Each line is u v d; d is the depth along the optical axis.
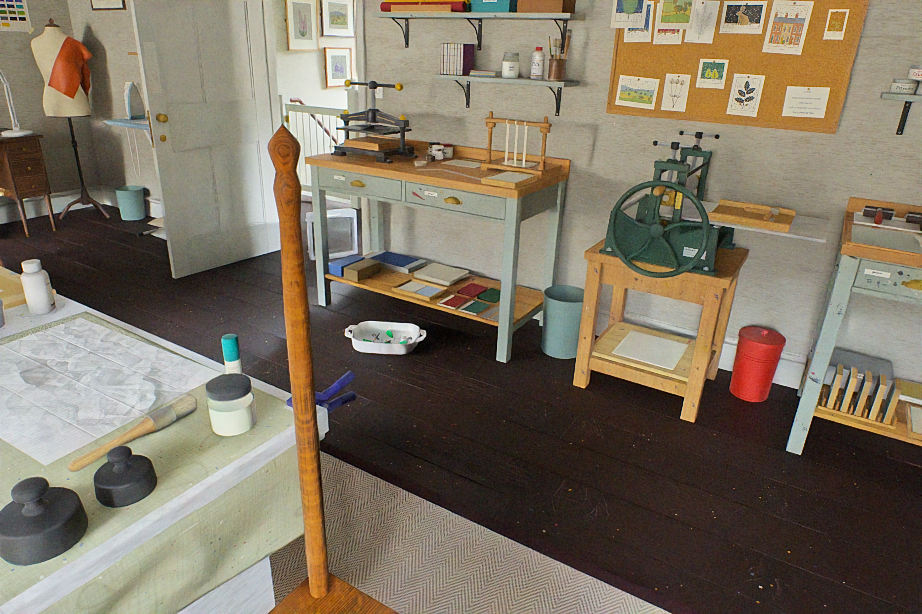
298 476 0.932
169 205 3.791
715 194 2.842
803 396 2.340
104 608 0.694
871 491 2.224
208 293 3.767
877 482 2.272
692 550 1.935
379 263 3.615
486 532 1.976
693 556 1.912
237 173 4.131
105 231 4.893
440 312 3.611
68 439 0.854
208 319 3.417
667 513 2.090
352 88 5.408
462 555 1.882
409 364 3.013
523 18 2.930
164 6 3.464
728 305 2.806
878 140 2.443
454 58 3.151
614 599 1.746
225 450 0.841
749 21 2.539
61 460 0.811
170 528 0.740
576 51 2.972
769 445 2.474
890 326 2.629
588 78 2.983
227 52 3.845
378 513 2.040
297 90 6.122
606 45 2.888
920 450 2.470
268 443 0.864
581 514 2.074
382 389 2.786
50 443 0.843
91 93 5.280
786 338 2.877
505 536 1.961
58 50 4.695
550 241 3.274
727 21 2.581
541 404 2.712
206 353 3.048
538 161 3.214
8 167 4.474
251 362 2.978
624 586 1.789
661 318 3.177
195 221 3.974
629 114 2.917
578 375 2.843
